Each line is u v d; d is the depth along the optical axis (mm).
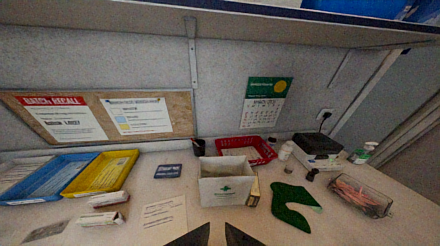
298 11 229
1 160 560
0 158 553
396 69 1169
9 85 418
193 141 622
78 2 193
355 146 1518
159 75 476
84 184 486
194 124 622
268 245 340
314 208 430
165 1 193
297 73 567
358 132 1480
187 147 707
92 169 540
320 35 343
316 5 256
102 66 430
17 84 420
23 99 438
